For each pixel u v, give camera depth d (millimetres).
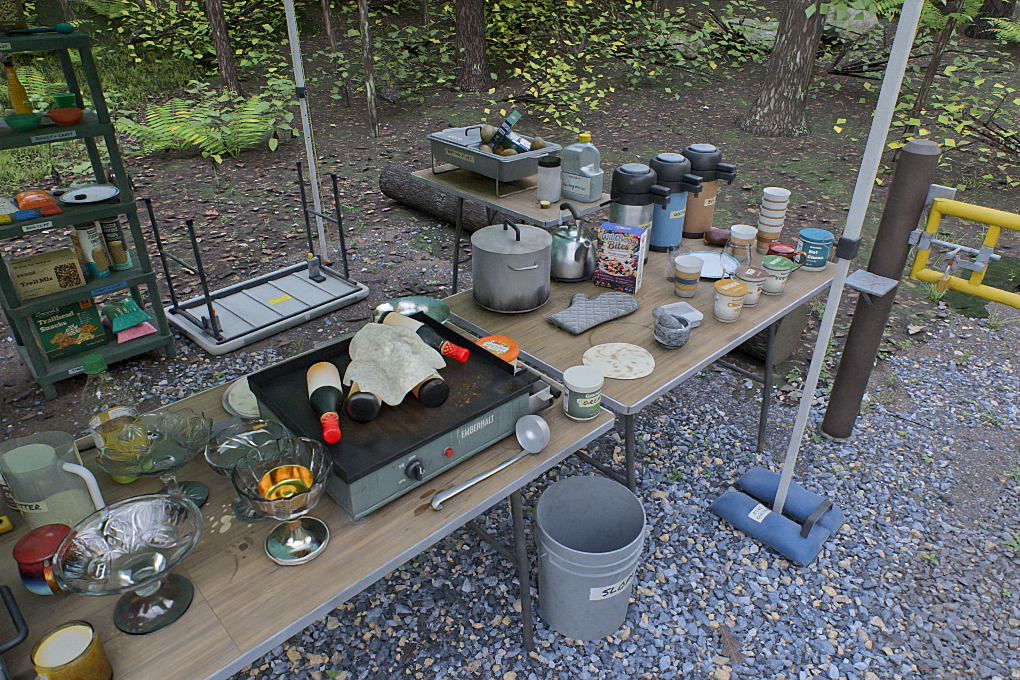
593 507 2035
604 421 1594
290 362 1524
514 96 7202
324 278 3936
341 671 1844
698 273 2121
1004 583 2122
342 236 3678
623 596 1884
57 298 2786
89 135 2654
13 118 2586
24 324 2745
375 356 1449
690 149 2501
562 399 1670
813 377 2042
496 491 1386
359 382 1355
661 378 1756
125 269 3022
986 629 1976
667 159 2347
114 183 5178
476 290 2049
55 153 6300
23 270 2724
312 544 1240
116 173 2781
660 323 1904
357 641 1919
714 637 1946
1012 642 1942
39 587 1117
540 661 1880
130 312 3117
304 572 1202
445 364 1517
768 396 2552
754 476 2433
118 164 2767
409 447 1298
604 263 2181
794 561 2194
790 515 2338
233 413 1602
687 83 7395
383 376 1431
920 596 2086
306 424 1371
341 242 3693
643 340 1925
